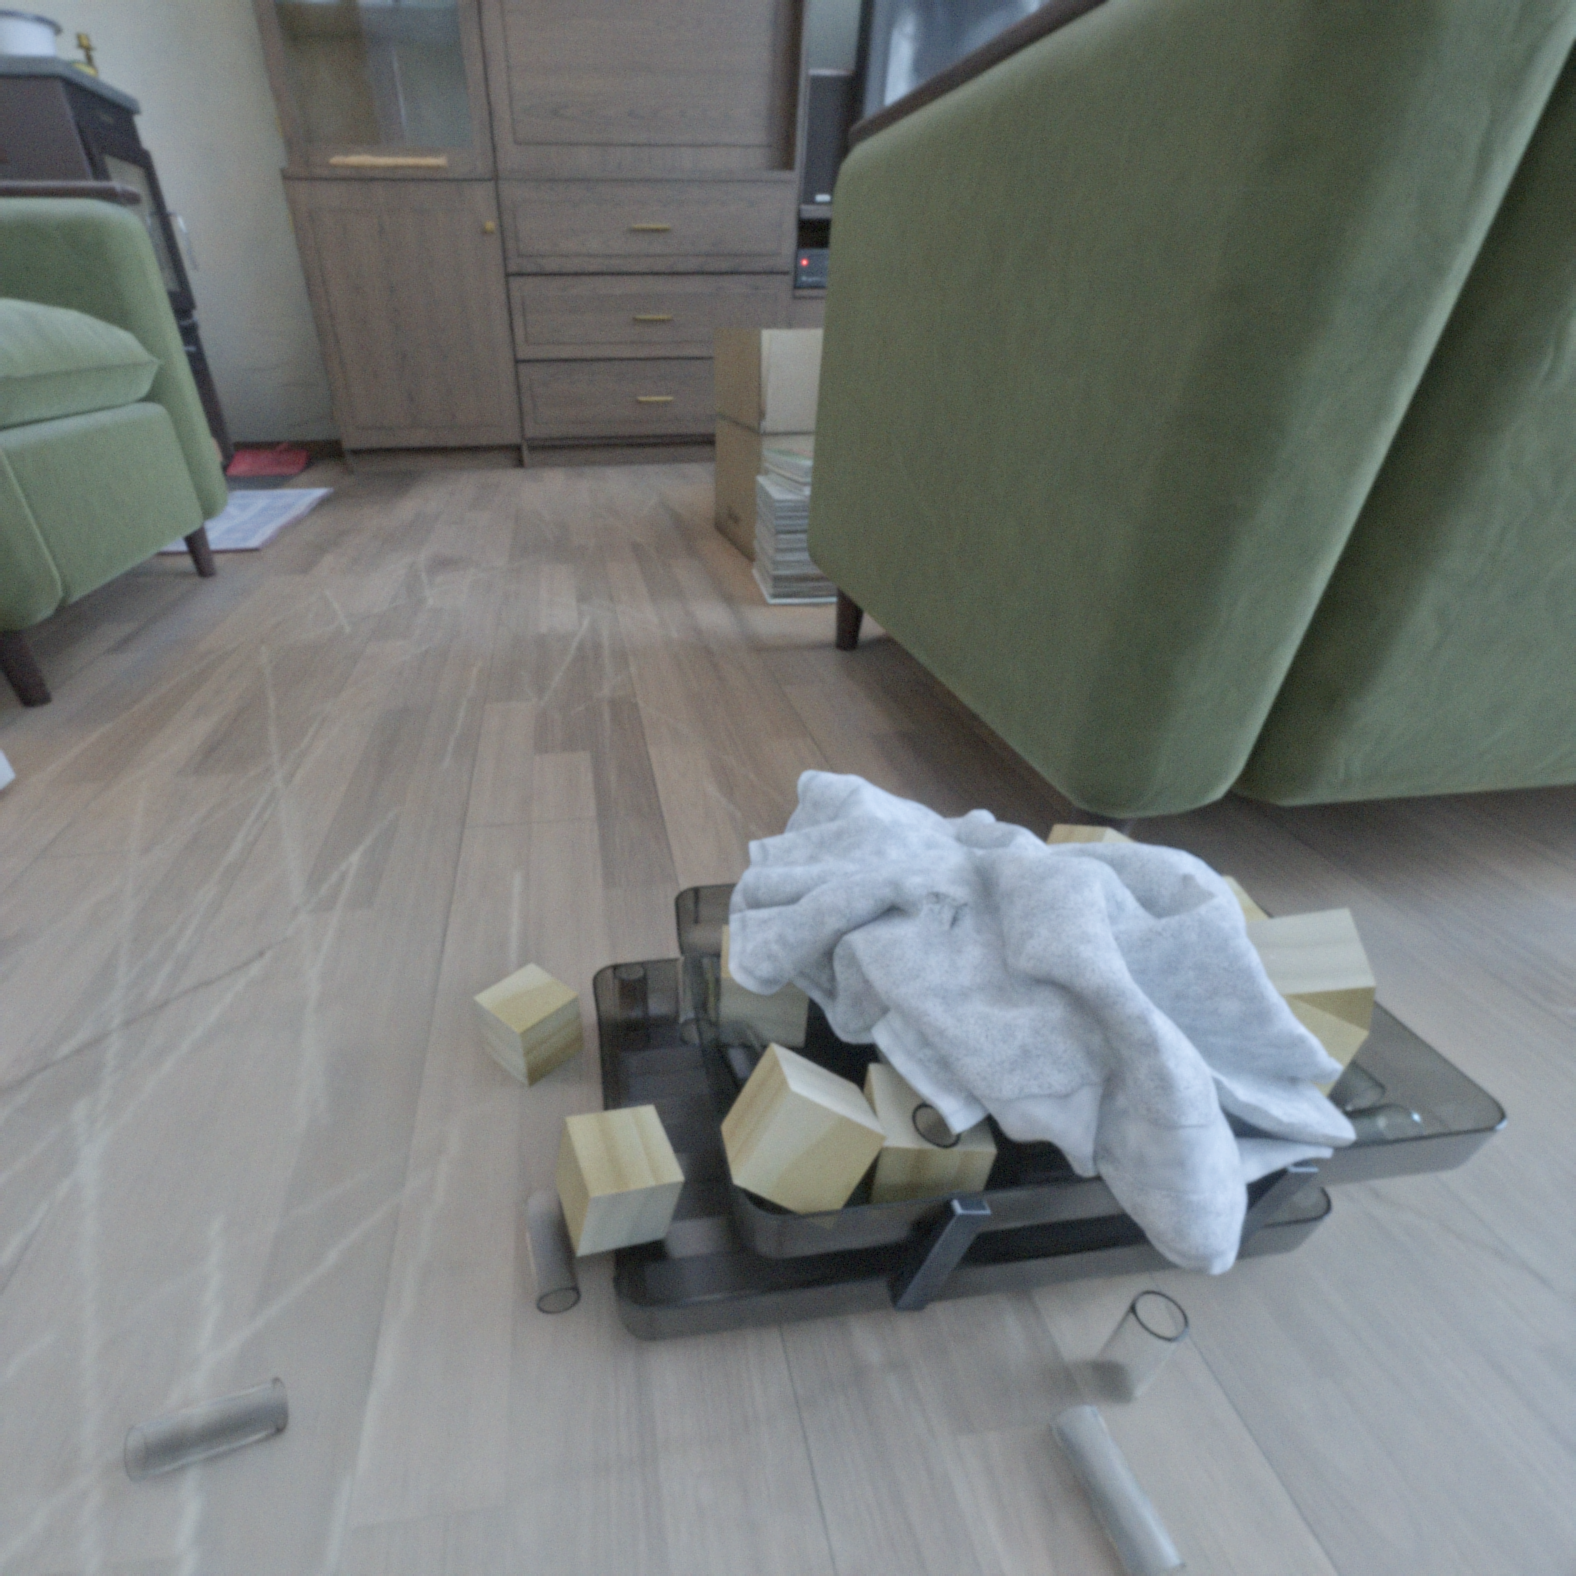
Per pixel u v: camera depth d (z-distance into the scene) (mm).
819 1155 347
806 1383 384
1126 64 466
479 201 2321
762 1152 345
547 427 2673
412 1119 514
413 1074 545
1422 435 457
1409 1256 433
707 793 863
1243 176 395
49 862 764
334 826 814
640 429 2711
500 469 2766
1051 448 568
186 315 2515
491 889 721
